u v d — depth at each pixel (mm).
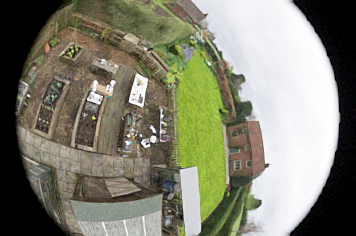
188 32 10105
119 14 3294
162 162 5432
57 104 1685
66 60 2000
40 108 1008
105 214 1032
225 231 6835
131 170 3925
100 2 1716
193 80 11710
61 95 1873
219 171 11135
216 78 22090
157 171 4966
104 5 2124
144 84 5077
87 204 855
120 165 3621
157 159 5250
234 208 13177
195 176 3979
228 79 33322
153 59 5783
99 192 2366
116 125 4064
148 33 5318
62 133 1955
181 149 6949
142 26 4666
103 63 3315
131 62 5548
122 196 1869
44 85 1223
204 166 8654
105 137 3502
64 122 2116
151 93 6287
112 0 2032
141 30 4971
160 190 4600
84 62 3031
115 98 4314
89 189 2095
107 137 3575
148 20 4382
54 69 1598
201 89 12820
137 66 5872
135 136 3898
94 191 2221
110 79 4237
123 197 1820
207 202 7454
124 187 2309
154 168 4582
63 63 1999
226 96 20395
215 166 10510
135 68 5714
